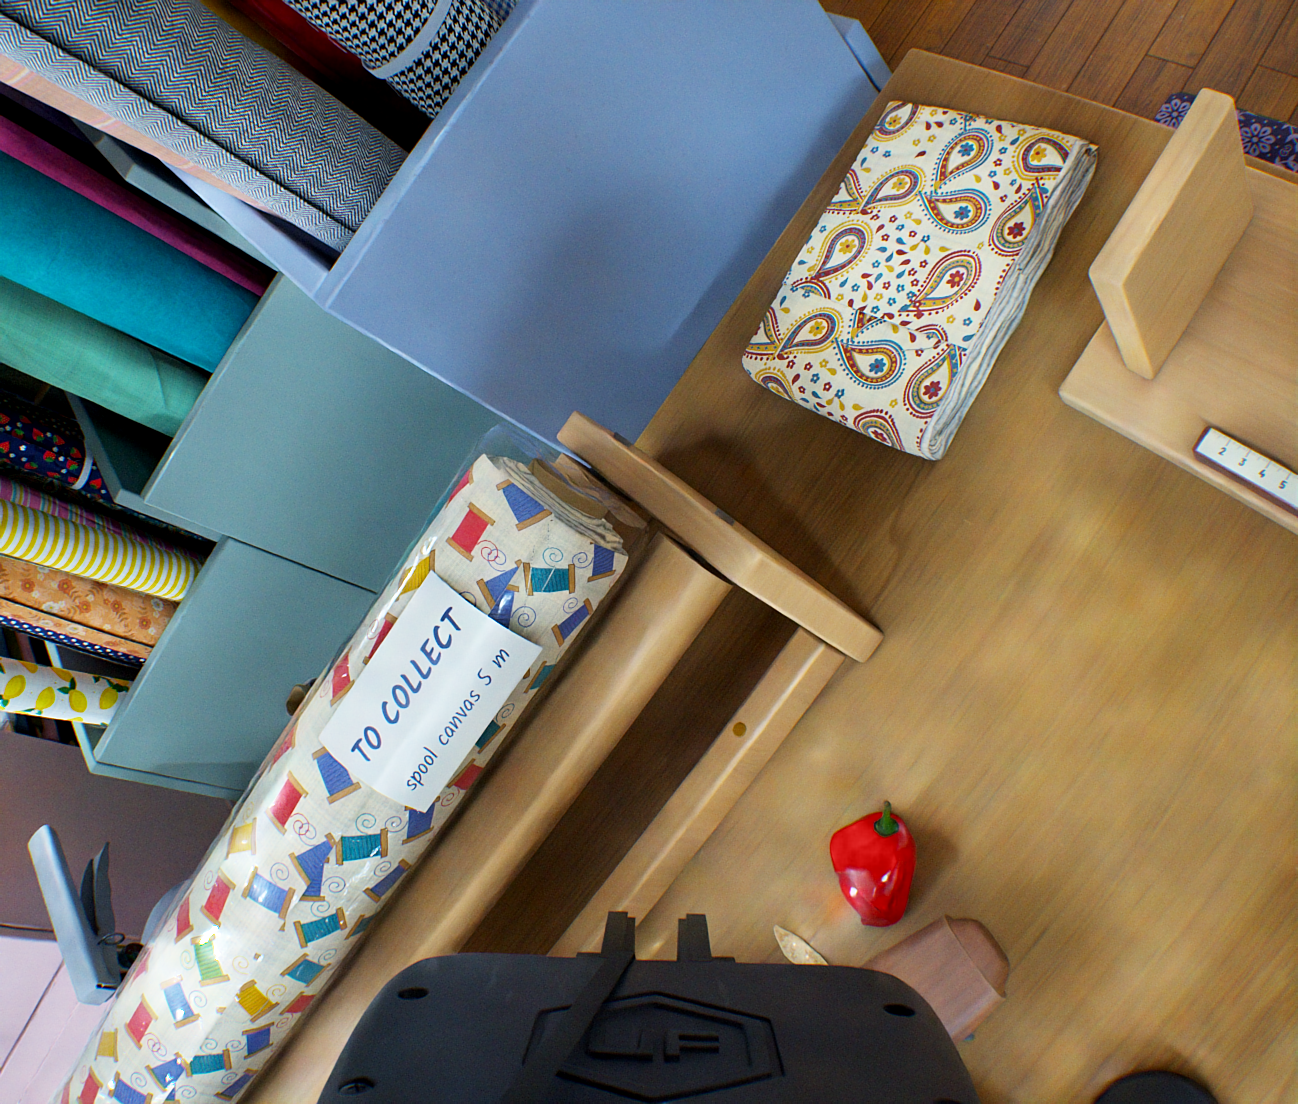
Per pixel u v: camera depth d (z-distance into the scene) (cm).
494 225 56.6
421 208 53.5
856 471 54.0
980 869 43.4
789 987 17.1
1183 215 38.3
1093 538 45.2
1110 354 45.9
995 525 48.3
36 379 133.5
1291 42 121.3
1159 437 43.3
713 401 61.3
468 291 57.8
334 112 51.2
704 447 60.6
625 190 60.6
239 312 99.9
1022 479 48.2
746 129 63.5
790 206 69.1
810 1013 15.9
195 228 120.9
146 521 128.3
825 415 54.5
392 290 54.9
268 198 51.4
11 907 110.5
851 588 52.0
